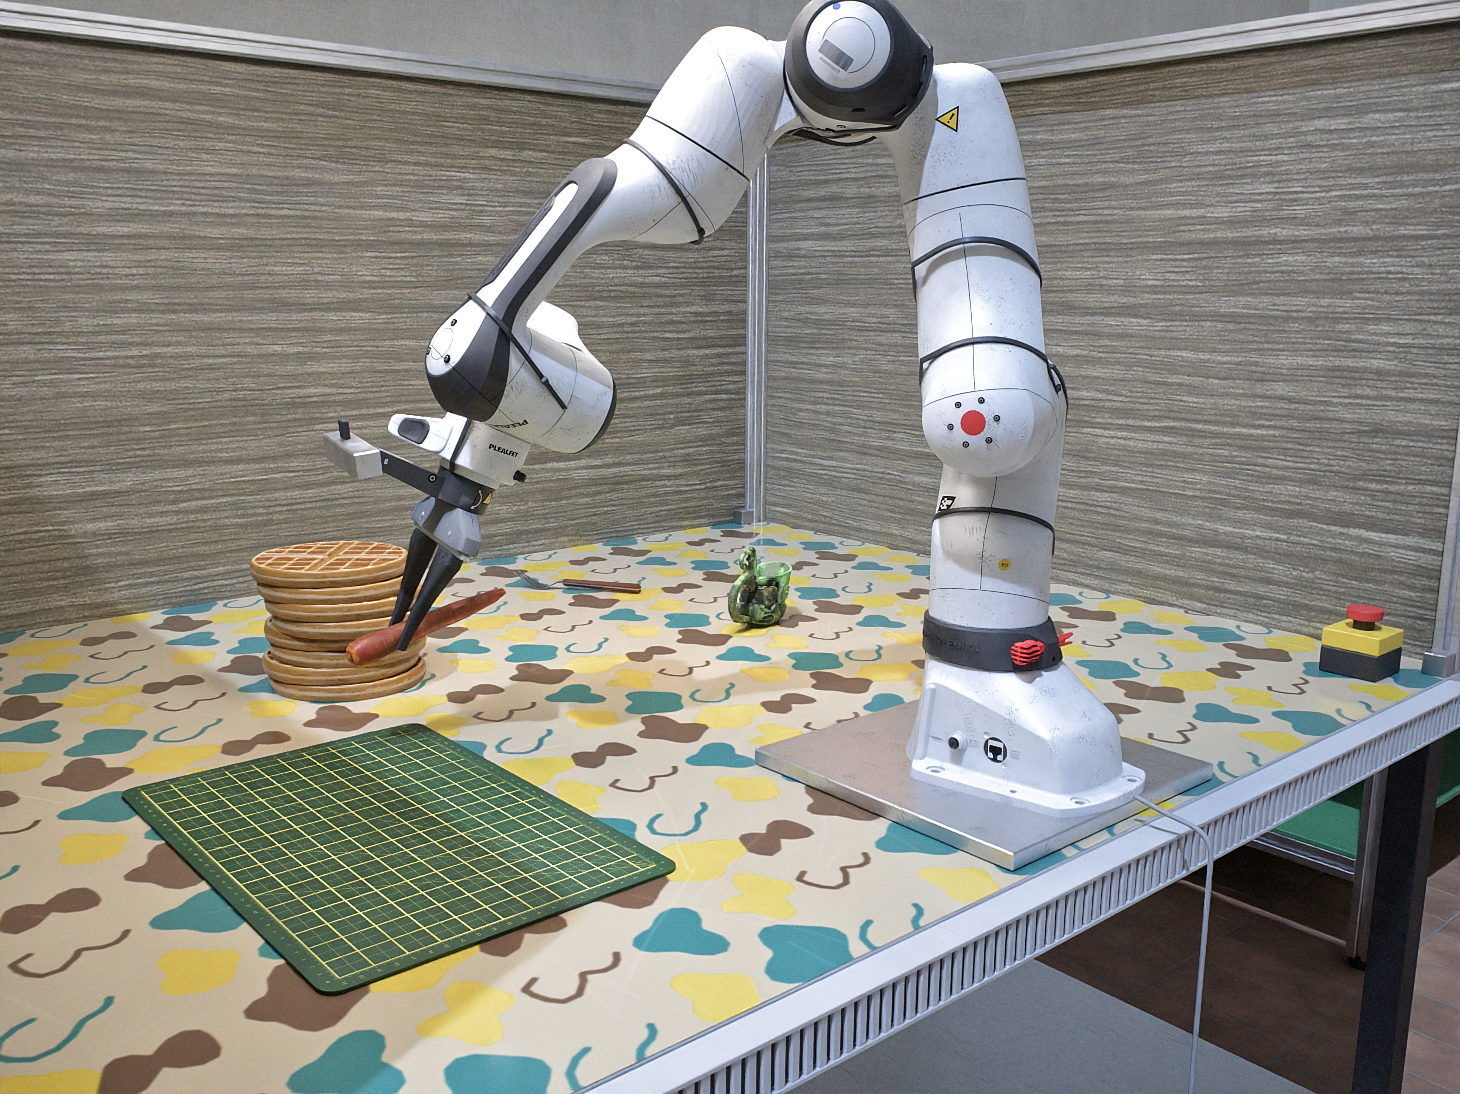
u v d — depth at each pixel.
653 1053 0.790
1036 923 0.996
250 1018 0.825
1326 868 2.590
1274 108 1.678
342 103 1.891
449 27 2.239
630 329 2.288
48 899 0.981
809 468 2.420
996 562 1.150
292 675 1.438
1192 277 1.793
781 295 2.419
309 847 1.066
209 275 1.807
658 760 1.271
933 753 1.197
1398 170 1.573
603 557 2.197
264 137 1.826
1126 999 2.456
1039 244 1.975
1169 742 1.328
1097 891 1.042
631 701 1.448
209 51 1.751
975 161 1.097
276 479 1.914
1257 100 1.693
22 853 1.059
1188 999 2.457
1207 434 1.805
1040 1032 1.934
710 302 2.396
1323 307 1.662
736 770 1.246
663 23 2.531
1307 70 1.640
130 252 1.736
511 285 1.114
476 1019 0.825
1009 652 1.156
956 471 1.214
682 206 1.132
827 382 2.356
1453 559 1.555
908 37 1.054
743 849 1.073
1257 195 1.709
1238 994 2.475
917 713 1.232
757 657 1.620
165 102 1.735
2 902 0.976
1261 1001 2.452
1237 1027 2.366
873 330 2.255
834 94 1.057
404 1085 0.757
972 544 1.156
